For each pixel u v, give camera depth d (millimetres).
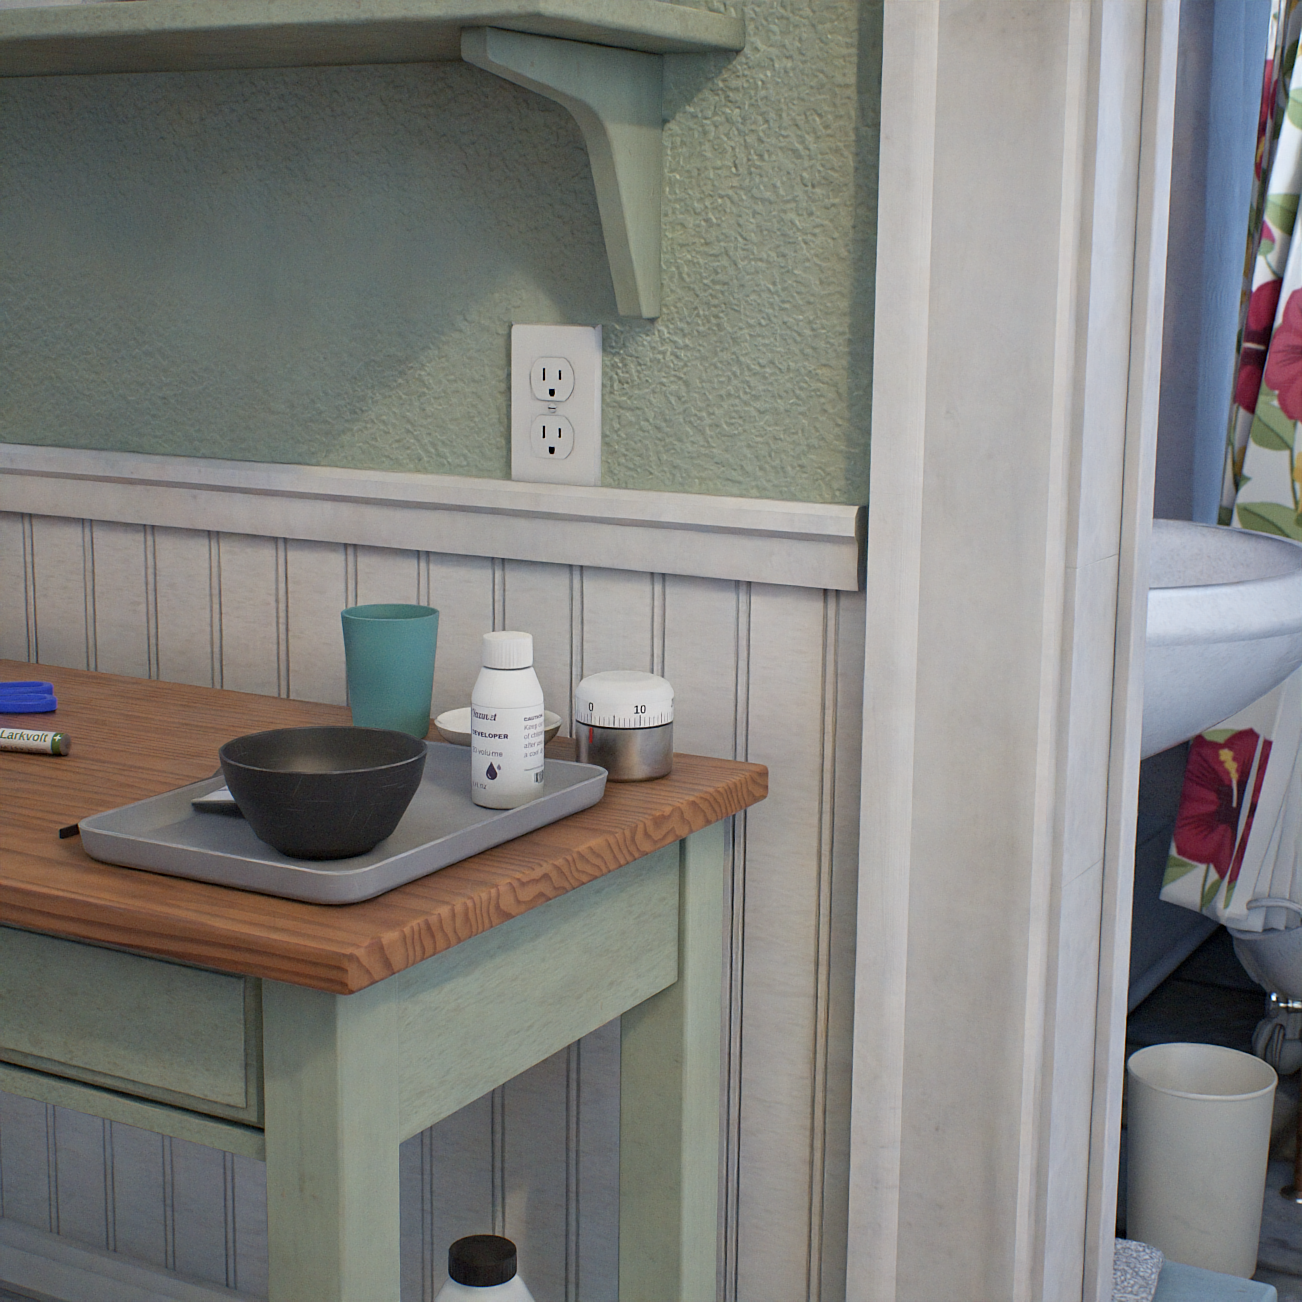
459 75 1490
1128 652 1402
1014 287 1304
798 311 1392
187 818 1252
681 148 1416
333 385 1581
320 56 1458
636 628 1486
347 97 1538
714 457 1438
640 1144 1439
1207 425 3086
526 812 1232
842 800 1429
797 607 1424
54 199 1686
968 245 1315
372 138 1533
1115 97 1303
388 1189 1130
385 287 1546
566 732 1527
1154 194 1351
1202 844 2664
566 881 1207
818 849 1443
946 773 1373
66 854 1194
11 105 1693
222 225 1609
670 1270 1442
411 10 1218
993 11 1286
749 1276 1520
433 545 1548
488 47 1240
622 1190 1451
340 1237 1100
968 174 1308
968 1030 1392
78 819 1266
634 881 1341
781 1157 1493
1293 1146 2819
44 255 1699
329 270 1568
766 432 1416
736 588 1444
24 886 1139
